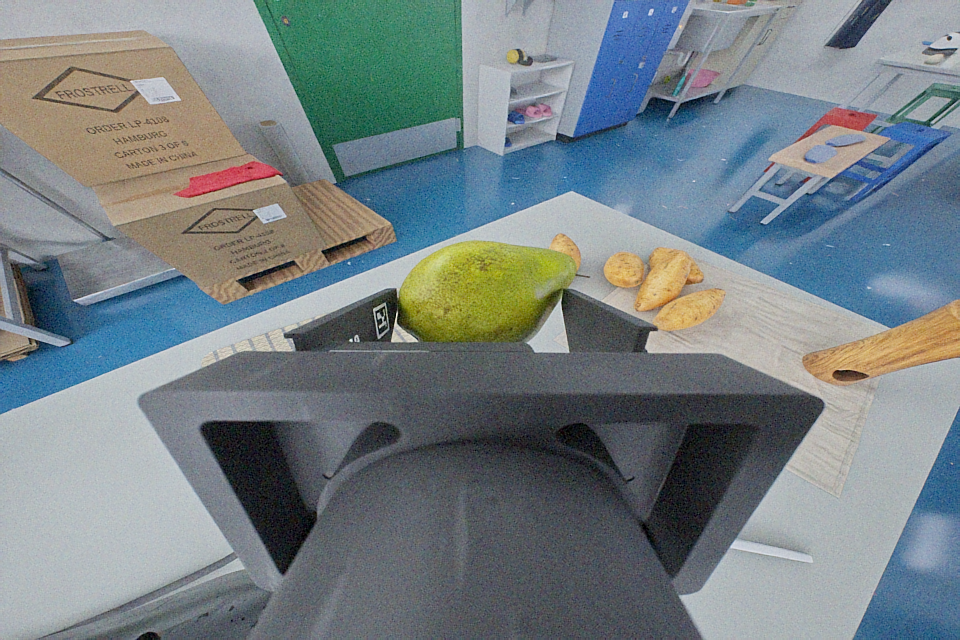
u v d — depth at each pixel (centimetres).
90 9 116.3
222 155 130.5
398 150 231.0
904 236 195.8
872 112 343.1
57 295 150.3
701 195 222.5
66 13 114.2
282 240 139.6
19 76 89.7
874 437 33.2
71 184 148.7
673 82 341.0
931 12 288.2
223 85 152.0
